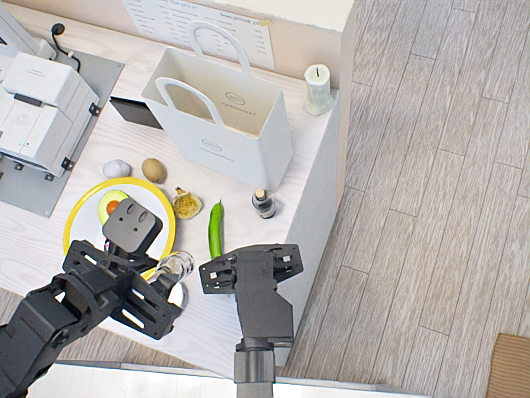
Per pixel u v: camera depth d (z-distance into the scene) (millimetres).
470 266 1808
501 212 1854
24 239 1026
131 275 560
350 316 1801
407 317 1779
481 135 1952
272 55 1019
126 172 1011
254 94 853
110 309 521
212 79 870
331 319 1806
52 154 1006
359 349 1764
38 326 463
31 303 468
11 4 1216
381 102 2041
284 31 931
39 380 1009
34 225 1033
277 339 589
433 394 1695
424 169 1936
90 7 1103
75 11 1144
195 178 1024
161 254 935
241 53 745
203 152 941
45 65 990
